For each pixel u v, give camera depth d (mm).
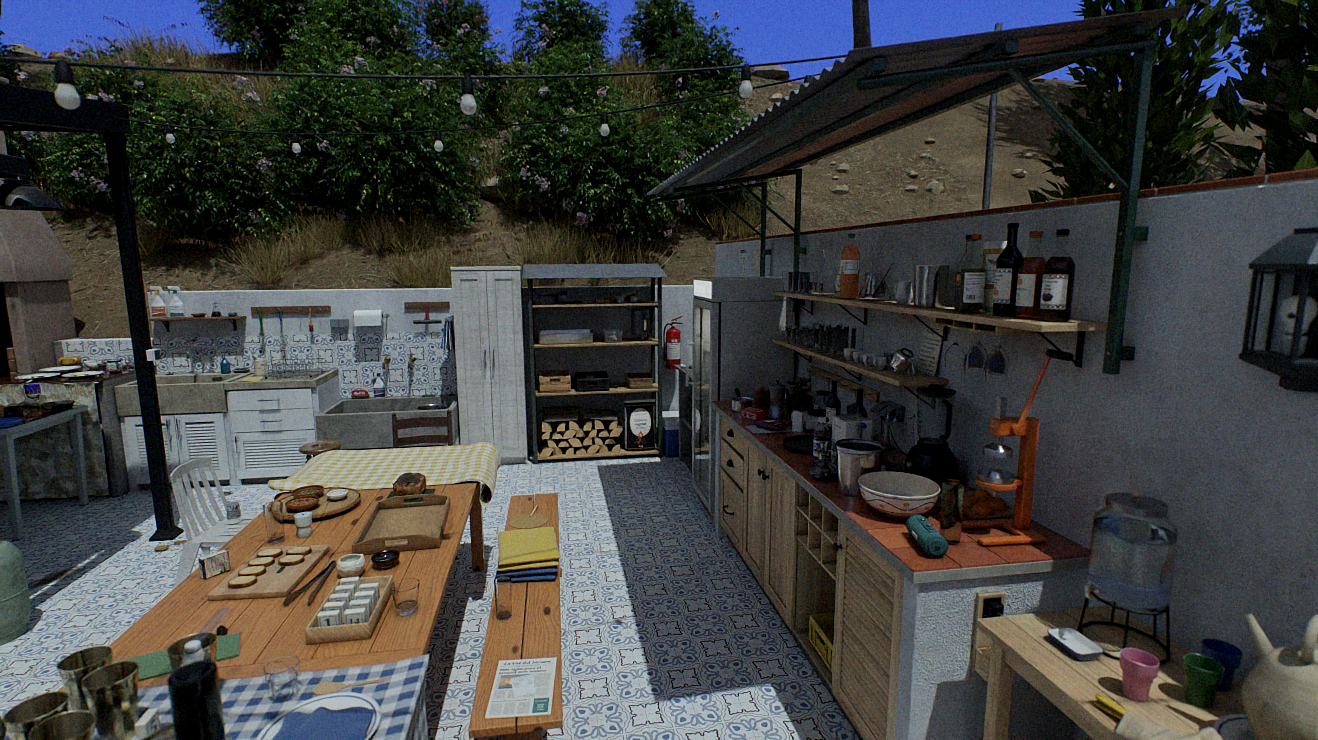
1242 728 1410
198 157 6538
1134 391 1880
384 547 2436
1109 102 4682
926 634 1980
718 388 4353
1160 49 4711
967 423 2641
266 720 1545
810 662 2970
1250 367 1567
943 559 1991
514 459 5962
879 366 2988
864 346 3486
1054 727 2116
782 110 2178
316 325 5869
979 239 2301
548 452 5977
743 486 3761
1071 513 2124
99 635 3238
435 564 2347
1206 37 4442
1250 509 1577
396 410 6015
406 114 6930
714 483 4441
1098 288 1992
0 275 5117
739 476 3836
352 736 1451
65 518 4740
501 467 5867
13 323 5225
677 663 2985
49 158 7126
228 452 5371
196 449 5318
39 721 1328
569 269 5947
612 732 2549
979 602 1975
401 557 2405
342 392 5991
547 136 7599
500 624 2499
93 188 7095
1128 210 1797
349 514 2821
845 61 1594
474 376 5737
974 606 1993
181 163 6485
